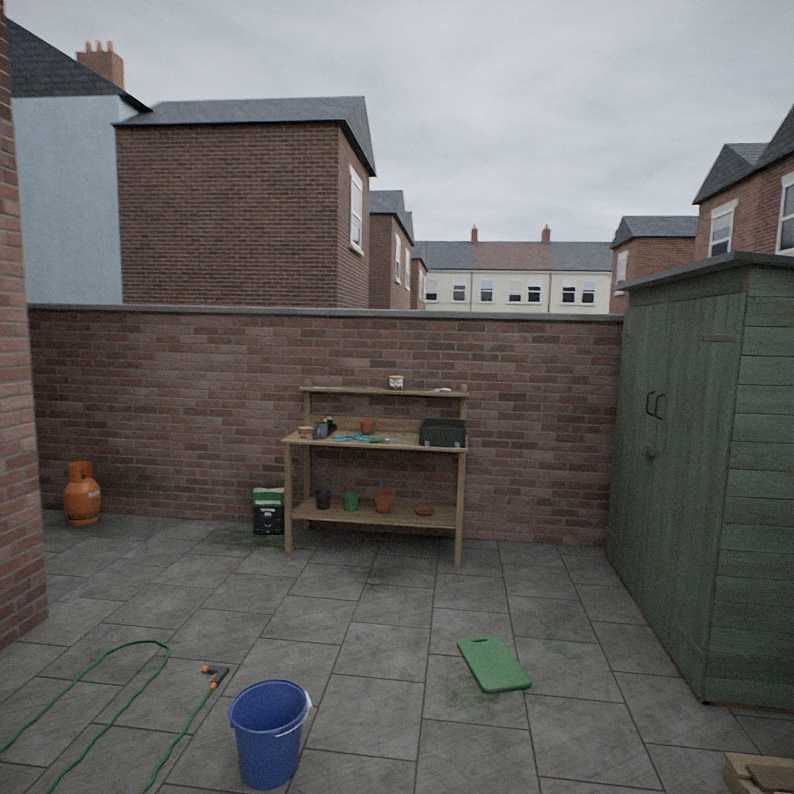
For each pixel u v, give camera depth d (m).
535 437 4.045
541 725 2.230
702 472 2.407
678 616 2.599
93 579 3.395
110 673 2.493
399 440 3.696
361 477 4.256
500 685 2.433
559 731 2.199
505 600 3.256
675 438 2.718
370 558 3.802
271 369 4.226
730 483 2.222
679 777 1.985
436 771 1.984
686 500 2.561
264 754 1.845
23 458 2.733
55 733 2.123
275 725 2.086
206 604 3.125
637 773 1.998
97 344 4.376
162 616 2.986
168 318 4.274
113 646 2.702
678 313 2.742
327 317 4.119
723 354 2.257
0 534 2.614
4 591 2.650
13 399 2.656
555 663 2.649
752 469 2.205
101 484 4.540
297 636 2.826
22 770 1.945
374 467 4.231
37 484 2.830
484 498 4.157
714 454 2.302
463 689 2.439
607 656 2.718
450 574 3.586
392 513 3.917
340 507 4.020
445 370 4.063
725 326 2.252
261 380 4.248
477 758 2.049
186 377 4.320
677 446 2.690
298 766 1.994
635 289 3.488
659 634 2.825
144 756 2.022
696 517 2.449
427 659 2.659
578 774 1.987
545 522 4.121
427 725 2.214
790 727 2.252
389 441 3.692
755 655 2.304
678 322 2.738
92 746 2.064
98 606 3.076
